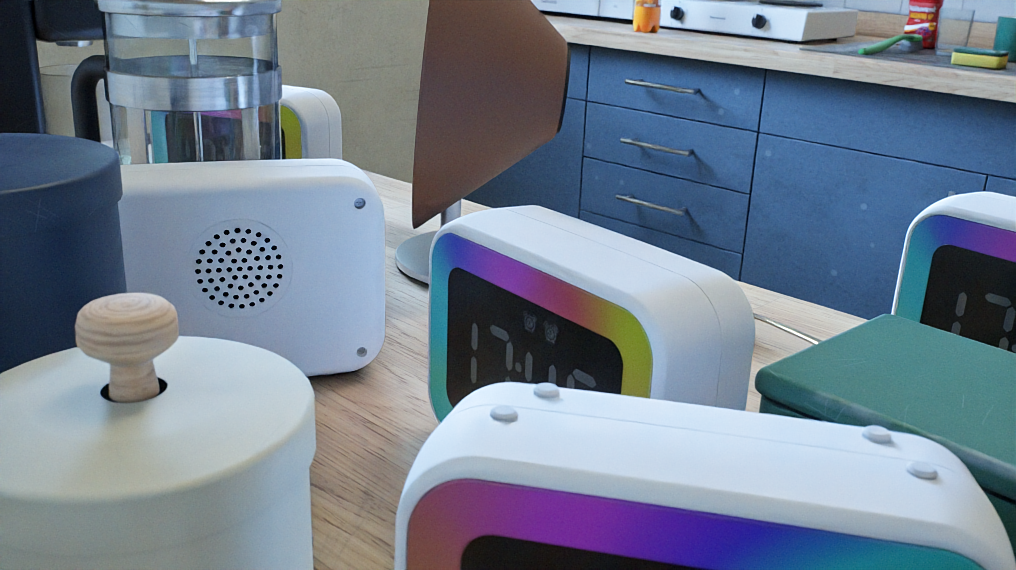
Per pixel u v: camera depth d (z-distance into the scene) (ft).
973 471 0.929
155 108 1.698
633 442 0.717
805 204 6.955
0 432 0.722
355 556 1.132
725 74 7.174
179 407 0.761
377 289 1.536
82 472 0.678
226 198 1.416
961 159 6.126
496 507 0.697
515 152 1.971
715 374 1.060
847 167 6.671
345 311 1.532
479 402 0.786
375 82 8.716
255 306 1.484
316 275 1.497
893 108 6.358
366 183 1.487
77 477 0.673
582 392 0.812
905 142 6.352
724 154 7.331
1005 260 1.405
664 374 1.016
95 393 0.774
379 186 2.788
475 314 1.262
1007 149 5.921
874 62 6.251
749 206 7.302
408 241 2.230
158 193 1.385
